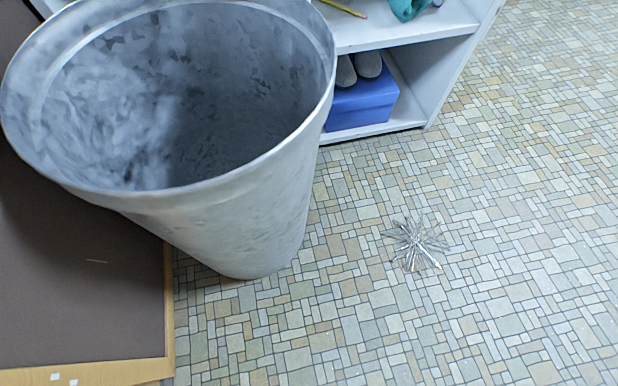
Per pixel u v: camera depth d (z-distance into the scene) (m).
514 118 0.917
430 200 0.792
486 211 0.774
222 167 0.756
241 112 0.617
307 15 0.377
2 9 0.370
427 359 0.621
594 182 0.809
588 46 1.063
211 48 0.493
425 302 0.673
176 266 0.720
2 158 0.324
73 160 0.360
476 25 0.608
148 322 0.560
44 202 0.369
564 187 0.804
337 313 0.666
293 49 0.435
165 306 0.642
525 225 0.755
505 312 0.661
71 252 0.397
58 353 0.343
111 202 0.262
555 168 0.832
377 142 0.883
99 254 0.455
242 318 0.664
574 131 0.890
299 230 0.589
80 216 0.430
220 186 0.258
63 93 0.375
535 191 0.799
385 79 0.781
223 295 0.687
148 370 0.514
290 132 0.600
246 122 0.641
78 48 0.387
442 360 0.620
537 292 0.680
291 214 0.452
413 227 0.743
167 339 0.612
